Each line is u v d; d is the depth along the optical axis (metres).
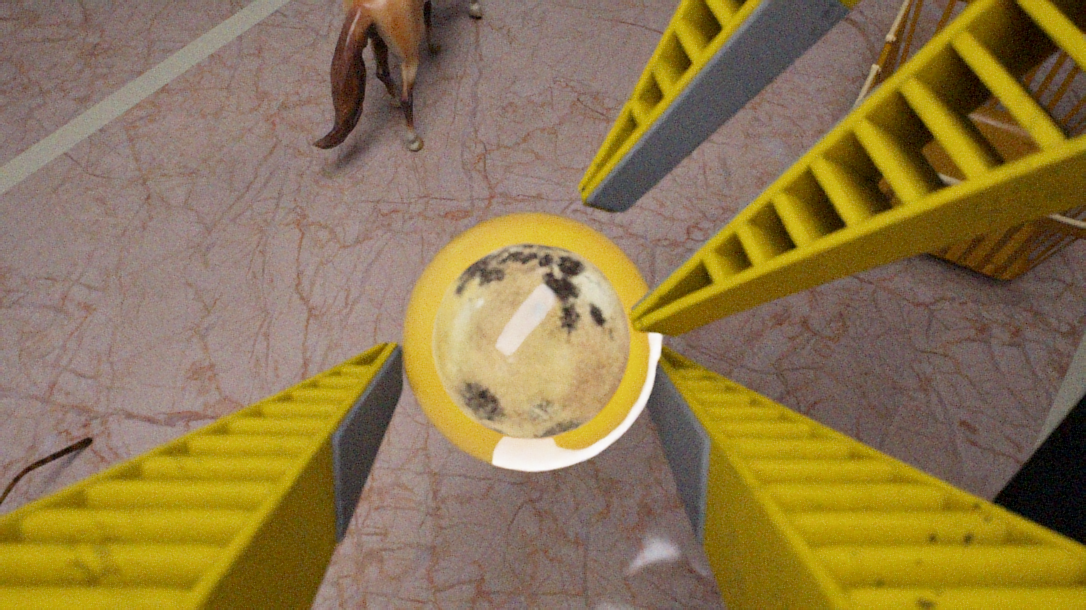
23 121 0.557
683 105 0.138
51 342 0.448
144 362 0.438
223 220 0.495
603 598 0.355
